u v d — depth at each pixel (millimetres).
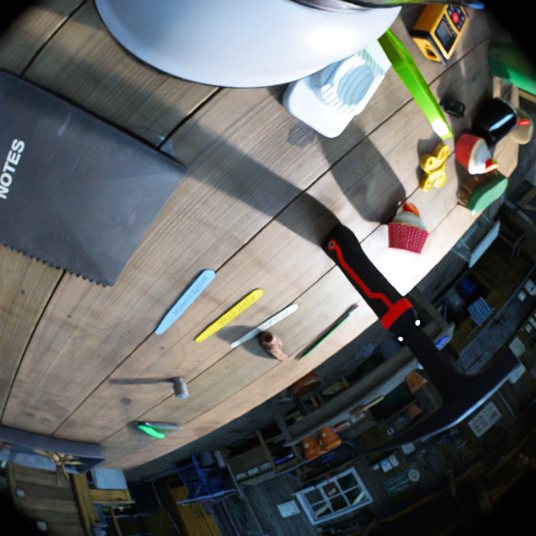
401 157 329
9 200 168
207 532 3611
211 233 300
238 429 3514
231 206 287
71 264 238
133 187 221
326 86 203
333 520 2760
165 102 195
